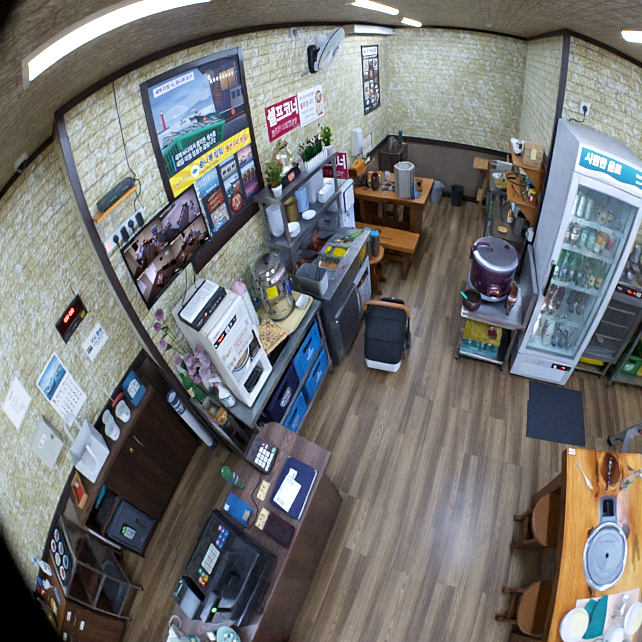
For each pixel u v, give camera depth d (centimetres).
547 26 155.3
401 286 347.7
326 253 264.0
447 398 244.7
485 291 231.0
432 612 126.3
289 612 109.8
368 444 218.9
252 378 164.4
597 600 66.4
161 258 115.5
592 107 157.8
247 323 145.1
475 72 368.6
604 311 190.1
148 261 107.1
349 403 245.4
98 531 76.9
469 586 136.3
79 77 38.9
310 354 217.9
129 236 105.7
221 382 155.4
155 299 114.3
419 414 235.9
